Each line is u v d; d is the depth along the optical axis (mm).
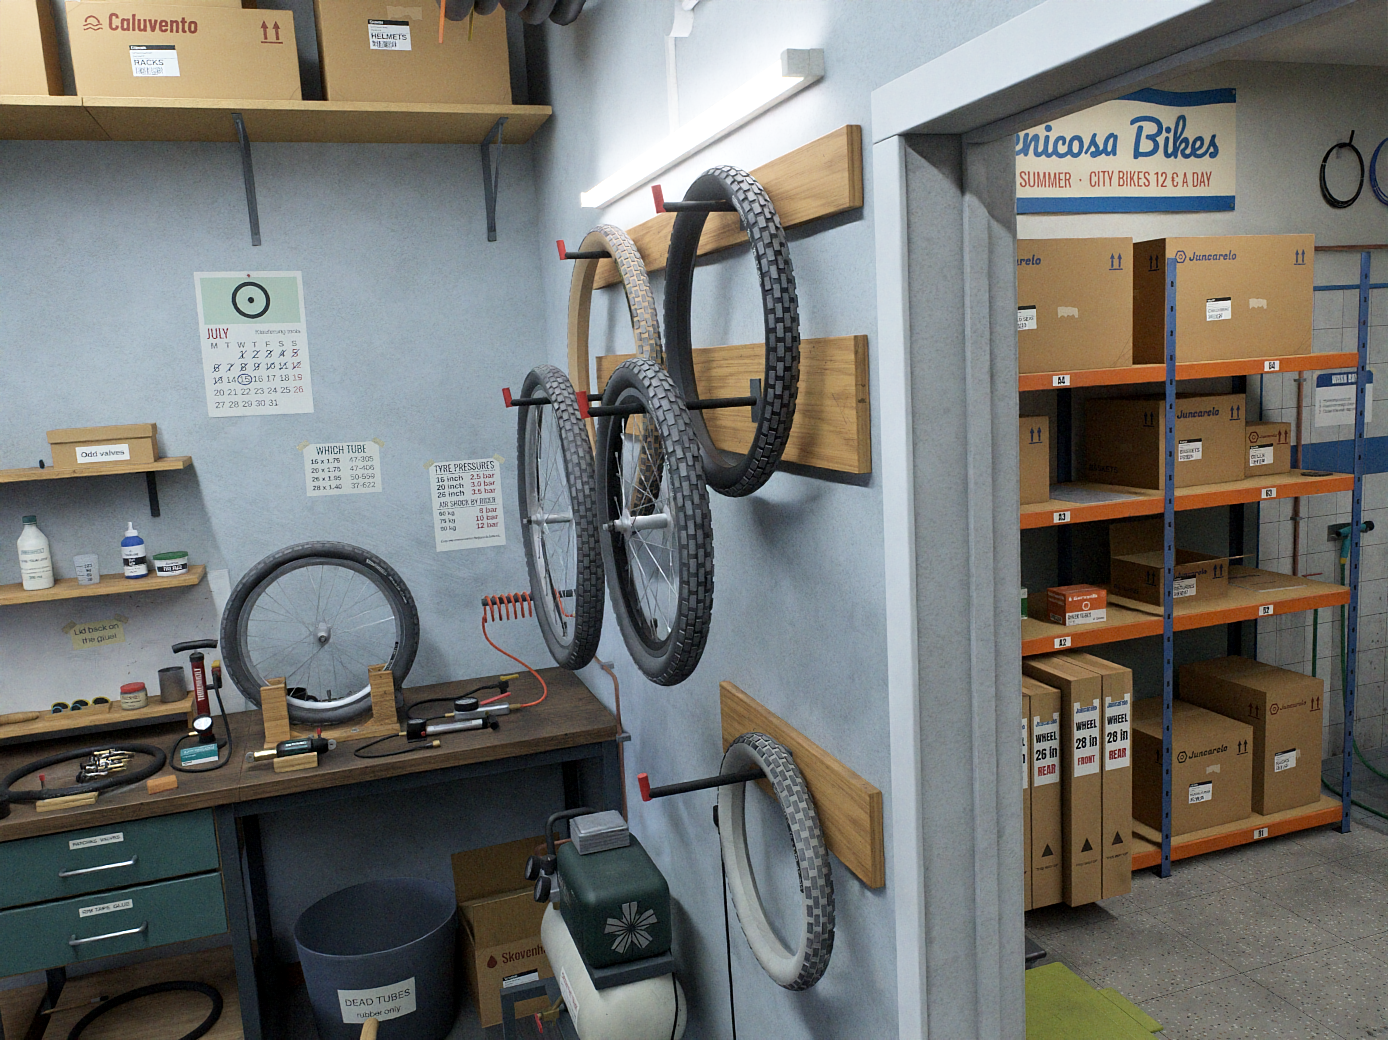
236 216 3062
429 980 2962
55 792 2561
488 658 3450
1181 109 4021
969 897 1465
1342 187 4320
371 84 2783
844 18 1401
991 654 1413
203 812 2622
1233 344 3658
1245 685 3949
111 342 3001
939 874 1444
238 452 3139
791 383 1517
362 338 3209
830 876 1619
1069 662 3453
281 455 3178
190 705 3009
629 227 2409
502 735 2877
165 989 3039
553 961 2550
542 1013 2595
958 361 1358
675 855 2574
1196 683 4160
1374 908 3468
